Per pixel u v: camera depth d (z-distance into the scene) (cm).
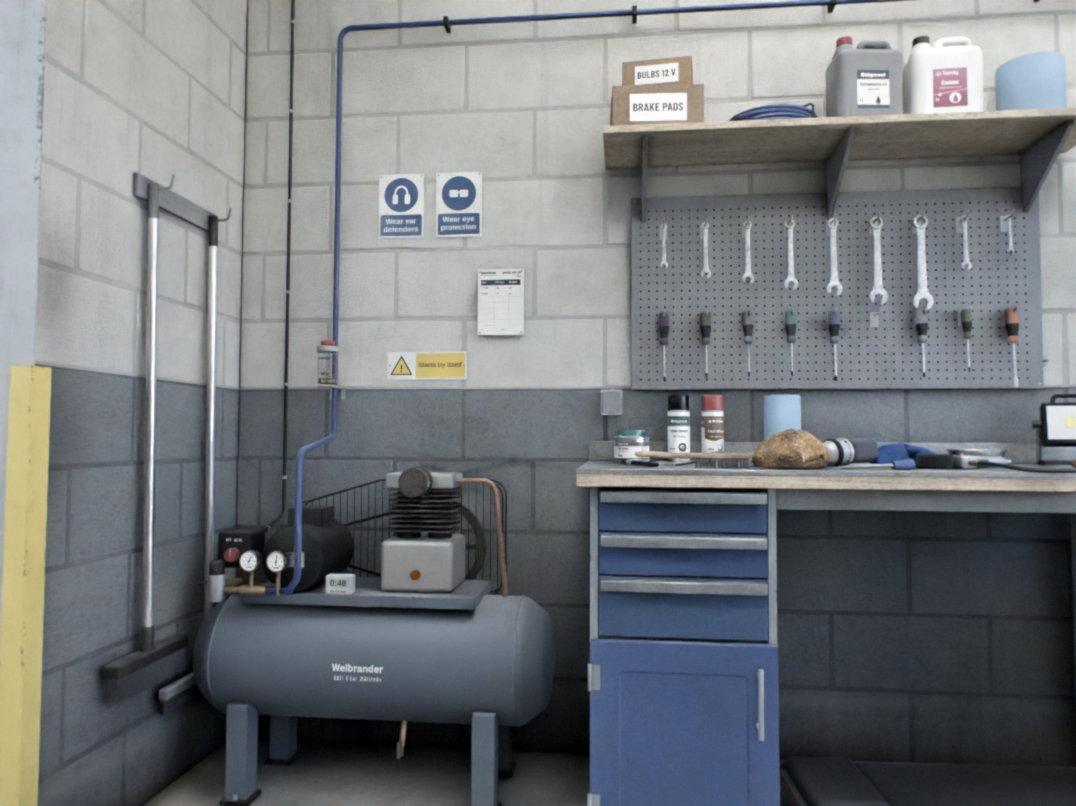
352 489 243.0
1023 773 201.8
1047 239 231.1
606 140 222.5
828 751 231.4
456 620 205.5
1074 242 230.3
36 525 167.1
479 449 246.7
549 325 246.1
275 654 204.9
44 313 170.2
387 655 201.8
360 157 255.3
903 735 229.4
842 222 235.8
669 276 240.7
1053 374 229.4
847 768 199.7
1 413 166.8
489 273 247.2
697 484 173.9
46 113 170.9
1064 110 204.1
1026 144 224.2
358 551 249.4
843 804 181.3
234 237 253.2
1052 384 229.3
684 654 174.4
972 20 236.3
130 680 192.2
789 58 241.7
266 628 208.2
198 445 231.5
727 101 243.3
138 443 202.9
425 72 254.1
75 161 179.9
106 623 190.3
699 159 237.3
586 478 176.6
